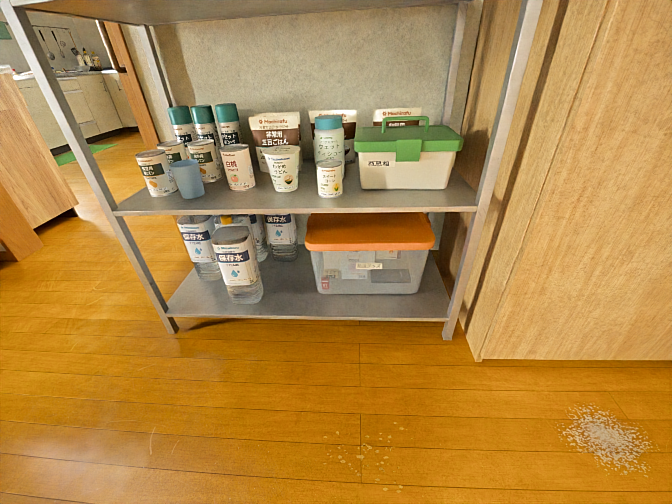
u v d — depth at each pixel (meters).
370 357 0.883
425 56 0.863
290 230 1.071
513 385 0.785
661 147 0.472
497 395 0.764
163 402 0.787
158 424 0.737
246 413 0.754
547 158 0.526
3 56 3.294
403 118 0.724
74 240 1.593
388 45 0.853
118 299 1.157
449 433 0.692
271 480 0.628
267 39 0.863
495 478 0.611
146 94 0.969
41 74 0.557
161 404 0.783
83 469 0.654
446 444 0.672
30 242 1.485
